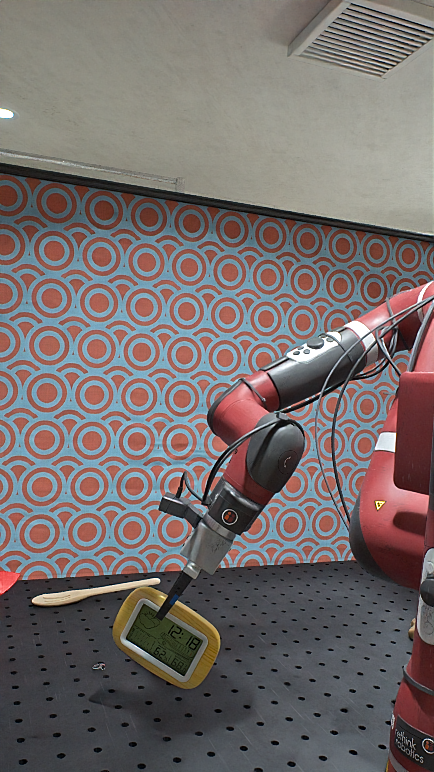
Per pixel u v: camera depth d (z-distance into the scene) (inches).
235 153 96.04
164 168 104.80
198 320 67.01
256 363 69.63
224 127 86.38
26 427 61.08
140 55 68.20
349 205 120.19
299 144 90.99
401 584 34.36
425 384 32.09
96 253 62.87
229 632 51.52
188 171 105.64
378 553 34.34
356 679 44.49
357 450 74.79
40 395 61.44
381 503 35.30
